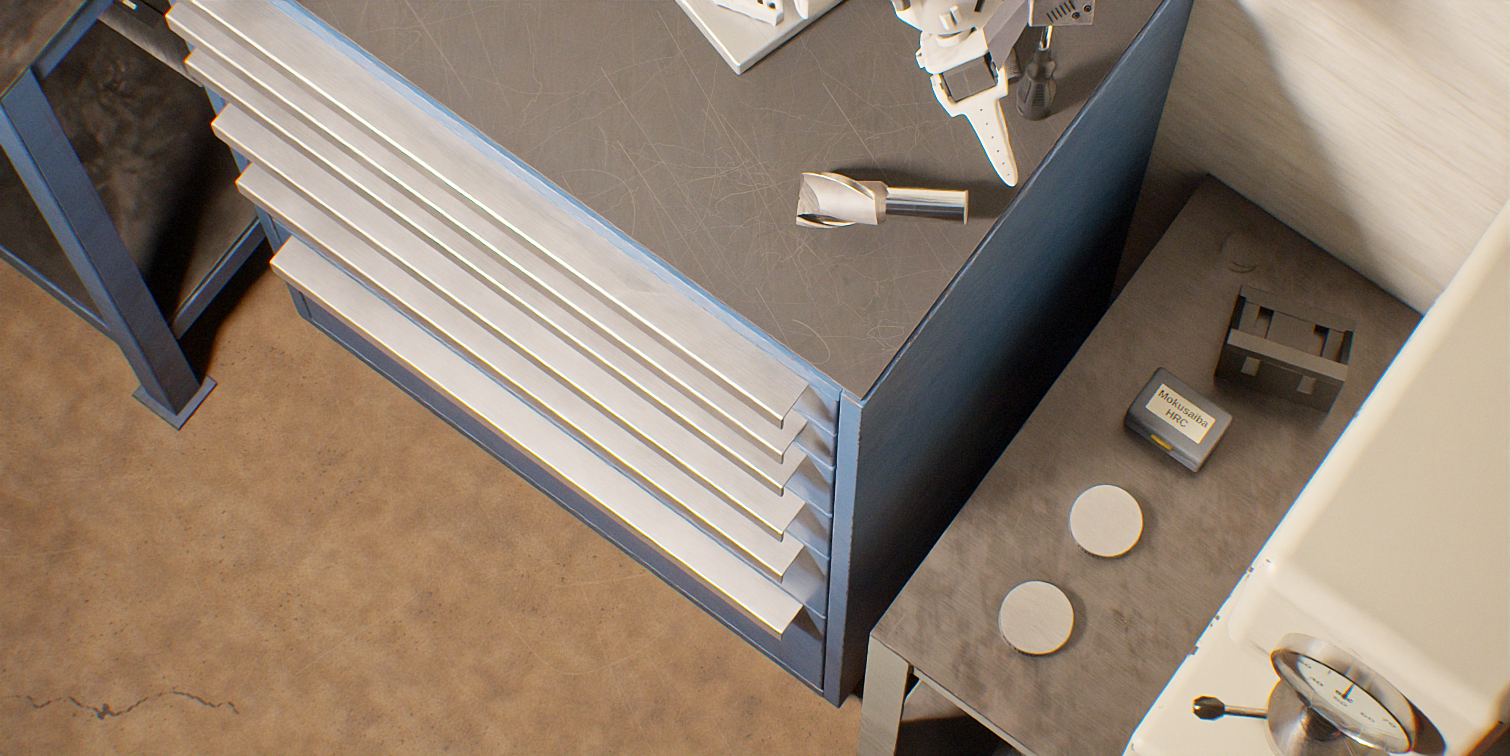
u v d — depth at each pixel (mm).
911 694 2965
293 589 3177
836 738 3127
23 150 2580
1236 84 2471
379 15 2293
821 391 2224
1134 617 2501
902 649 2491
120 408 3242
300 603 3172
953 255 2231
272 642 3158
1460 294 1936
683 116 2267
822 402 2244
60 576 3180
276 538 3195
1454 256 2470
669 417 2417
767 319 2213
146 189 3131
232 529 3198
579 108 2268
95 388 3249
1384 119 2360
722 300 2218
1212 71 2480
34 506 3205
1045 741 2466
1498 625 1862
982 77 2023
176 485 3214
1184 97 2551
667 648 3158
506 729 3128
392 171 2372
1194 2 2404
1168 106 2584
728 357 2234
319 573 3183
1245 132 2531
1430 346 1923
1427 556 1876
